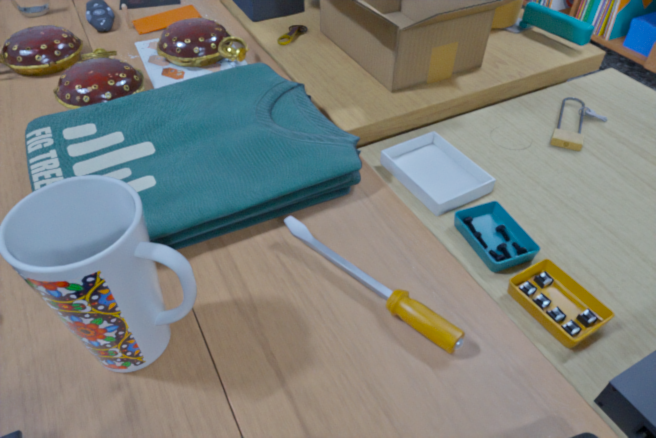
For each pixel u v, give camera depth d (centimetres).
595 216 59.6
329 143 58.1
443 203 58.4
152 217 48.3
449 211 60.1
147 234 34.5
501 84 78.0
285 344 42.6
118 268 31.7
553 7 247.4
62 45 74.8
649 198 61.9
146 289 35.6
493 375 40.7
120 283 32.6
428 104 73.5
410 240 51.3
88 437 37.0
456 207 60.6
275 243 51.0
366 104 73.4
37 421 37.9
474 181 63.7
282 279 47.6
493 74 79.8
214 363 41.4
